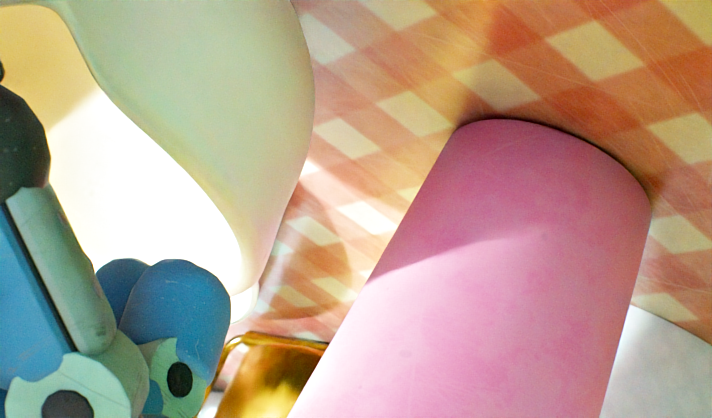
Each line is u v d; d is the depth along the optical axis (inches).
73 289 5.10
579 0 8.92
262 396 18.32
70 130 11.74
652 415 12.71
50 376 5.09
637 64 9.30
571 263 10.06
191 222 11.14
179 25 8.03
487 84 10.49
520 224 10.11
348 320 10.42
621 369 12.83
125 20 7.70
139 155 11.62
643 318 13.06
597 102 10.01
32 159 5.07
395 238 10.76
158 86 7.89
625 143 10.37
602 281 10.21
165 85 7.93
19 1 7.22
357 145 12.57
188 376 6.67
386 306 10.06
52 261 5.06
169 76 7.95
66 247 5.17
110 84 7.61
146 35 7.84
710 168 10.13
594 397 10.07
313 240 15.41
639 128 10.08
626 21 8.90
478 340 9.60
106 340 5.22
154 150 11.57
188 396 6.68
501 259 9.95
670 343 13.01
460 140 10.99
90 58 7.44
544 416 9.55
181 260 6.99
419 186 12.80
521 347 9.64
